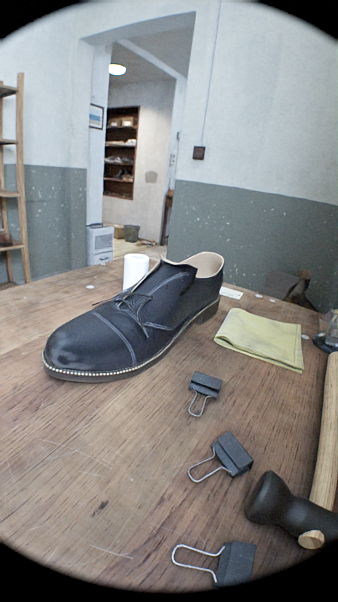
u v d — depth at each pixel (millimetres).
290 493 164
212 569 138
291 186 1381
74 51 1864
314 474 194
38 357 307
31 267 2303
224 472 206
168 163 3766
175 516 170
